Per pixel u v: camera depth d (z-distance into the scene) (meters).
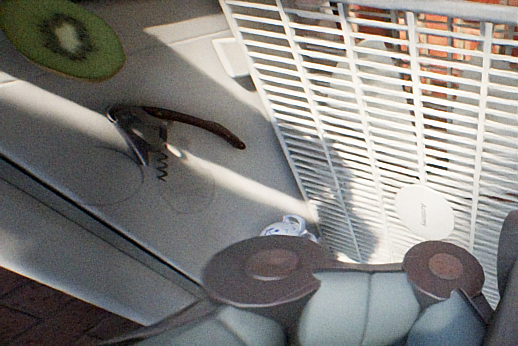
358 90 0.309
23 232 0.229
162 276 0.330
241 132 0.364
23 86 0.211
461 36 0.244
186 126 0.308
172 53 0.283
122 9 0.246
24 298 0.709
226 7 0.299
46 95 0.221
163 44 0.276
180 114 0.291
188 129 0.311
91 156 0.250
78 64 0.208
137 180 0.282
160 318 0.334
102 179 0.260
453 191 0.356
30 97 0.214
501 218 0.361
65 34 0.204
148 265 0.319
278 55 0.362
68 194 0.244
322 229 0.519
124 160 0.270
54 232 0.243
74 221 0.260
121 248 0.294
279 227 0.419
